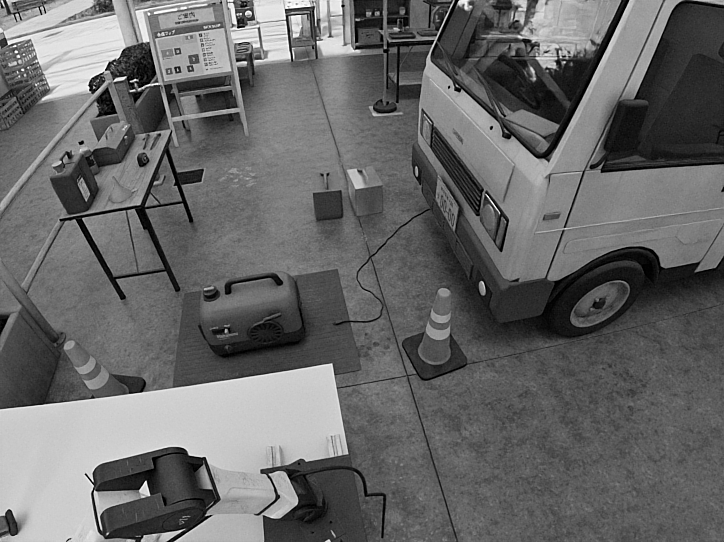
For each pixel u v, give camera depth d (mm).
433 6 5788
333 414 972
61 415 960
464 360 2048
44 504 791
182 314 2338
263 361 2094
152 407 985
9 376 1669
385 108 4343
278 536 741
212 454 899
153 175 2177
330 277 2533
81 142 2071
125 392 1918
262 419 964
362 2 6083
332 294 2428
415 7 6388
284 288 1983
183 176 3537
